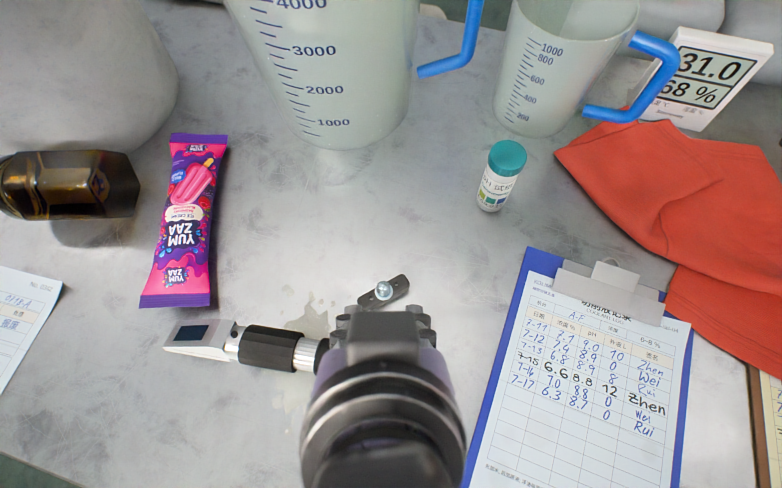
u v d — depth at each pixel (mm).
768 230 401
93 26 350
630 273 366
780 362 347
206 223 391
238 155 448
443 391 159
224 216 417
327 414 145
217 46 518
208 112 473
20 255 402
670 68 345
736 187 422
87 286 388
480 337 364
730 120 461
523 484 314
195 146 426
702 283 380
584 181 419
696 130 453
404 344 163
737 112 465
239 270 393
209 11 545
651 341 358
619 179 423
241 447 330
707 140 447
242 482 320
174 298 361
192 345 338
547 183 429
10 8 294
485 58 504
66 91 359
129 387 350
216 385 350
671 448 323
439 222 412
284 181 434
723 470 320
